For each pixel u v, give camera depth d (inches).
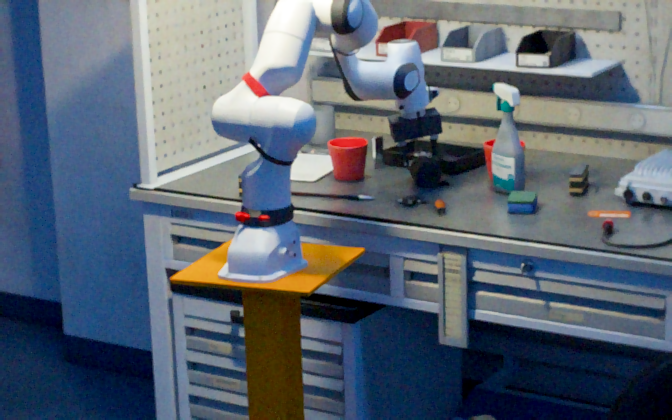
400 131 171.62
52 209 231.65
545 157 182.70
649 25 176.00
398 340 173.79
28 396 211.70
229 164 184.47
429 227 158.47
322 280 147.40
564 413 179.84
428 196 168.69
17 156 232.80
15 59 228.61
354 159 174.61
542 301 154.51
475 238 155.68
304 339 169.66
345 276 165.55
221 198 171.04
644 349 184.00
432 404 181.80
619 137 180.90
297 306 154.55
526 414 181.05
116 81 207.00
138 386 213.75
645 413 116.68
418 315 176.83
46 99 213.94
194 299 176.02
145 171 176.23
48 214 232.29
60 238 218.49
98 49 207.31
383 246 162.18
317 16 153.11
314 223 165.14
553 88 183.71
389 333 172.02
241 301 172.48
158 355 181.29
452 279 158.33
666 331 148.21
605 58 179.57
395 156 180.70
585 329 152.51
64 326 221.95
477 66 179.77
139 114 174.79
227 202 170.44
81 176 213.91
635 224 156.57
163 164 179.67
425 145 185.60
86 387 214.02
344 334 166.64
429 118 171.60
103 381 215.86
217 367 177.74
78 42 208.78
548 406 181.34
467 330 158.76
